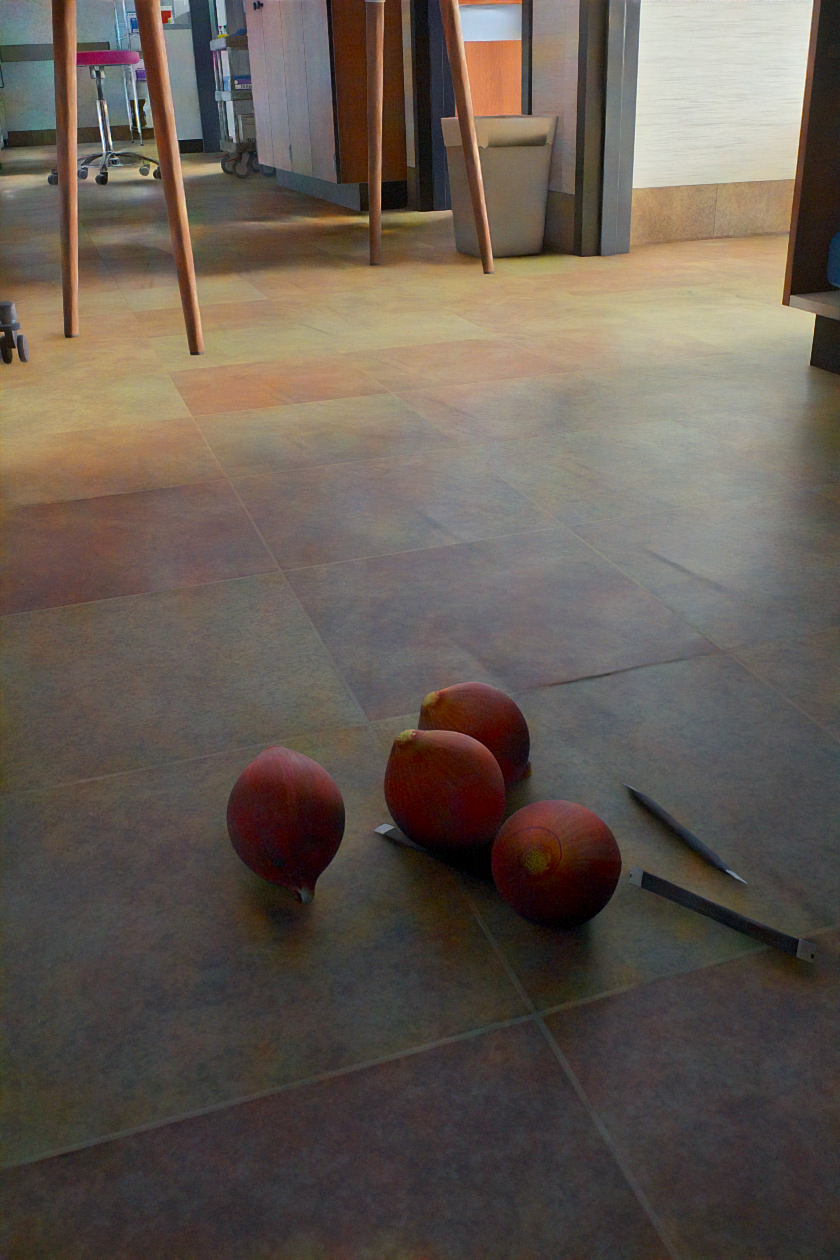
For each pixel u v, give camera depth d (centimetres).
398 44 389.1
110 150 597.0
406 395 165.9
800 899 62.6
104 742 80.2
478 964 58.9
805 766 74.6
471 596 100.8
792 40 296.8
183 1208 46.4
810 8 294.6
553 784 73.7
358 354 192.1
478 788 63.1
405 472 133.3
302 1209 46.2
